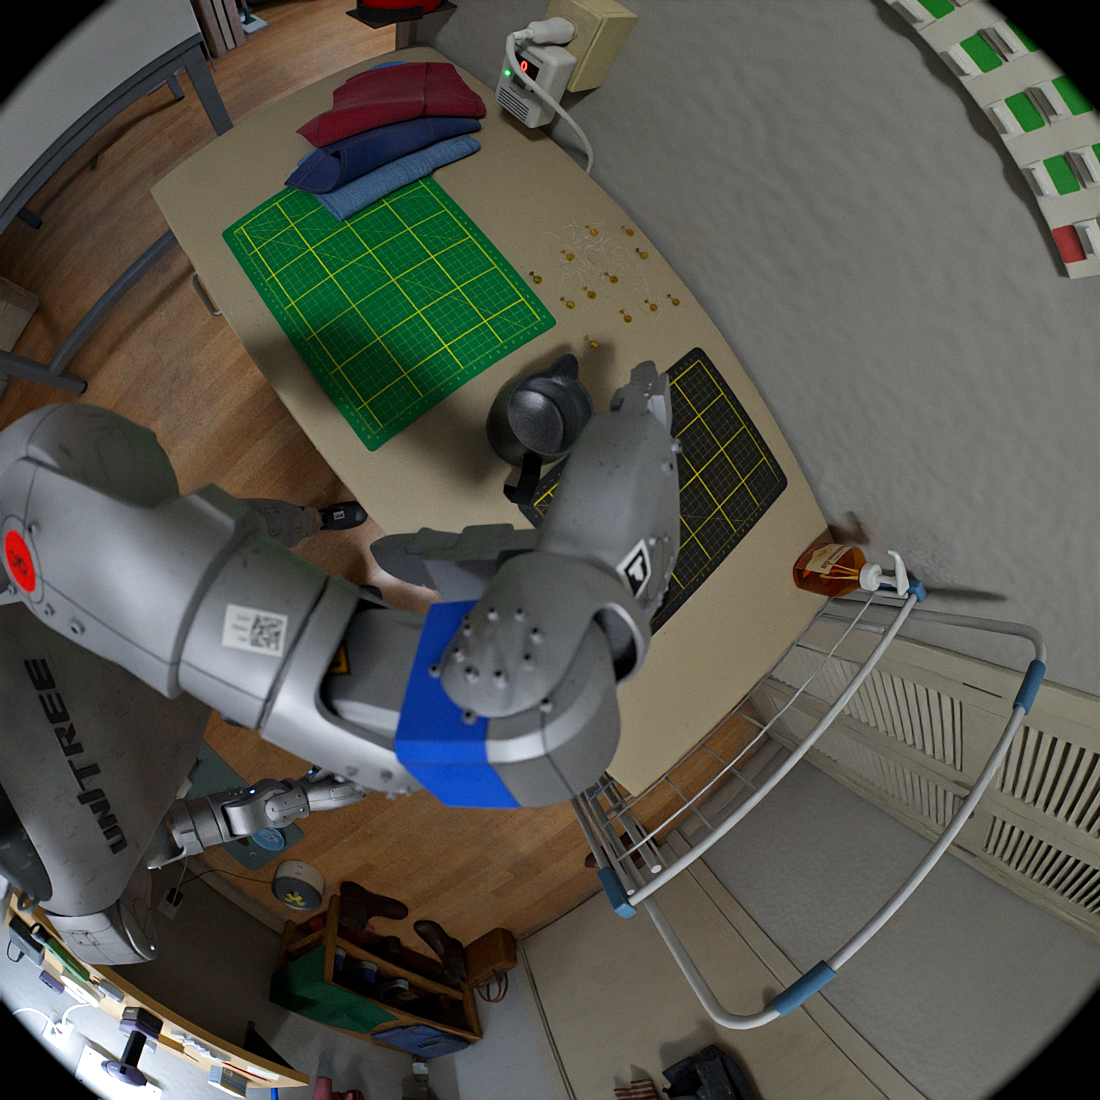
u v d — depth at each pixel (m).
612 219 0.443
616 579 0.142
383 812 1.252
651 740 0.526
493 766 0.101
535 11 0.227
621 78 0.274
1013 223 0.117
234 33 0.564
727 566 0.525
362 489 0.414
